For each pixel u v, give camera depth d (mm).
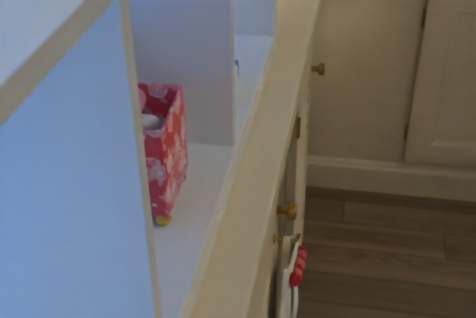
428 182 2081
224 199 879
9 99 313
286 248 1044
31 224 571
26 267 601
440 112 1949
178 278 730
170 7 842
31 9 377
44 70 345
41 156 529
